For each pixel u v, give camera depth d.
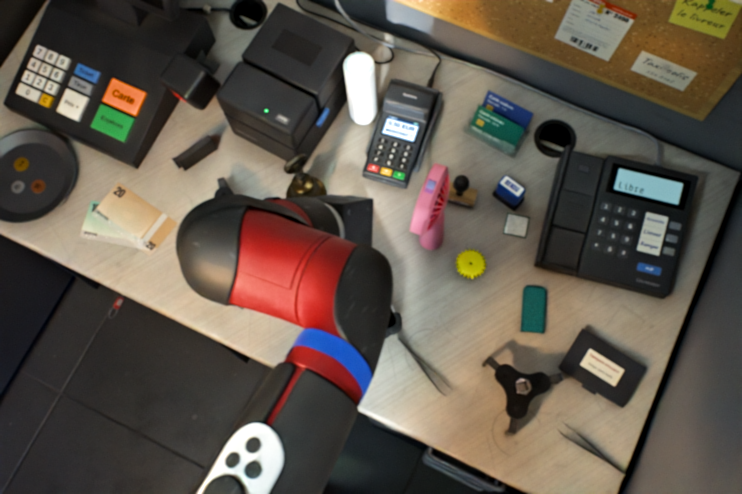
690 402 1.061
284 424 0.560
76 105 1.312
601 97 1.305
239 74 1.210
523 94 1.332
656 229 1.198
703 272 1.303
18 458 1.934
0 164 1.333
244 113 1.198
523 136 1.309
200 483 0.559
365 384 0.605
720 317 1.099
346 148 1.318
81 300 2.045
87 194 1.315
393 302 1.236
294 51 1.217
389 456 1.894
